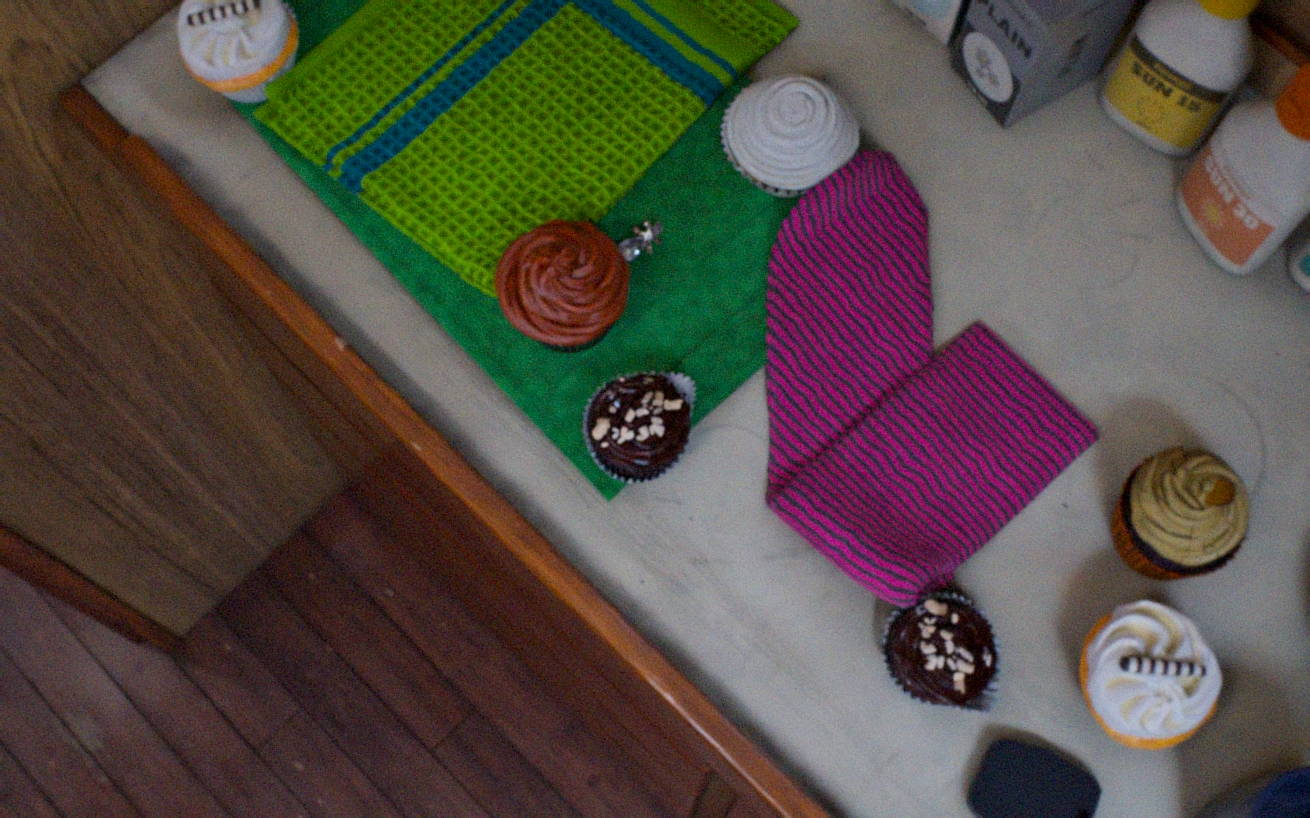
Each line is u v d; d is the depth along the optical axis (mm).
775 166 788
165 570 1460
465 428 788
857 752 730
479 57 853
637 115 839
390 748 1574
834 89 862
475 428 788
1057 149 849
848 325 798
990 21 798
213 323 1194
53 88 854
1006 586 759
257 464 1452
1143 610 706
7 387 1032
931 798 722
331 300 814
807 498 745
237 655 1607
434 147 831
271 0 814
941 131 852
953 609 721
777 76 801
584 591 722
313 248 825
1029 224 832
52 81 849
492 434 787
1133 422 790
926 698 714
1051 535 768
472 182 824
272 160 845
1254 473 781
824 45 872
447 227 810
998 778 711
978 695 728
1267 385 798
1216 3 723
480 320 805
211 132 851
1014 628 751
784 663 745
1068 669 744
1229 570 762
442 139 833
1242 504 706
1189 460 710
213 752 1571
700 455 783
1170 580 752
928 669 707
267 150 847
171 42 873
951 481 762
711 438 786
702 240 822
